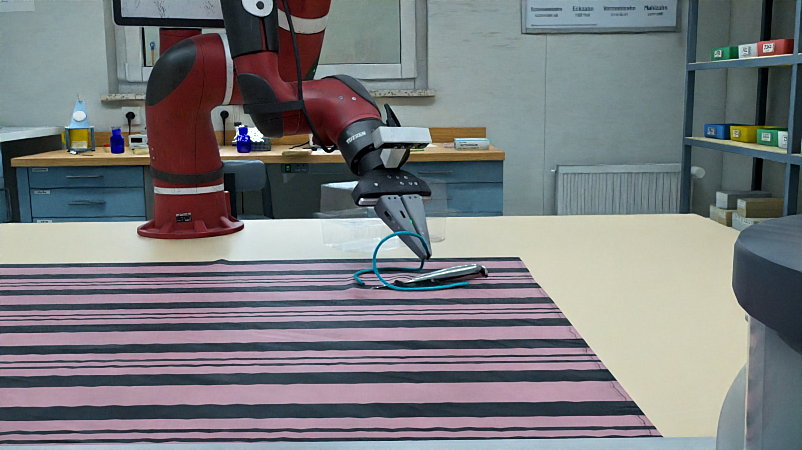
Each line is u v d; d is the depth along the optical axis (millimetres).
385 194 1187
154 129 1502
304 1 1421
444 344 863
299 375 775
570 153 3788
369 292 1075
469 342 869
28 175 3184
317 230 1586
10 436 645
